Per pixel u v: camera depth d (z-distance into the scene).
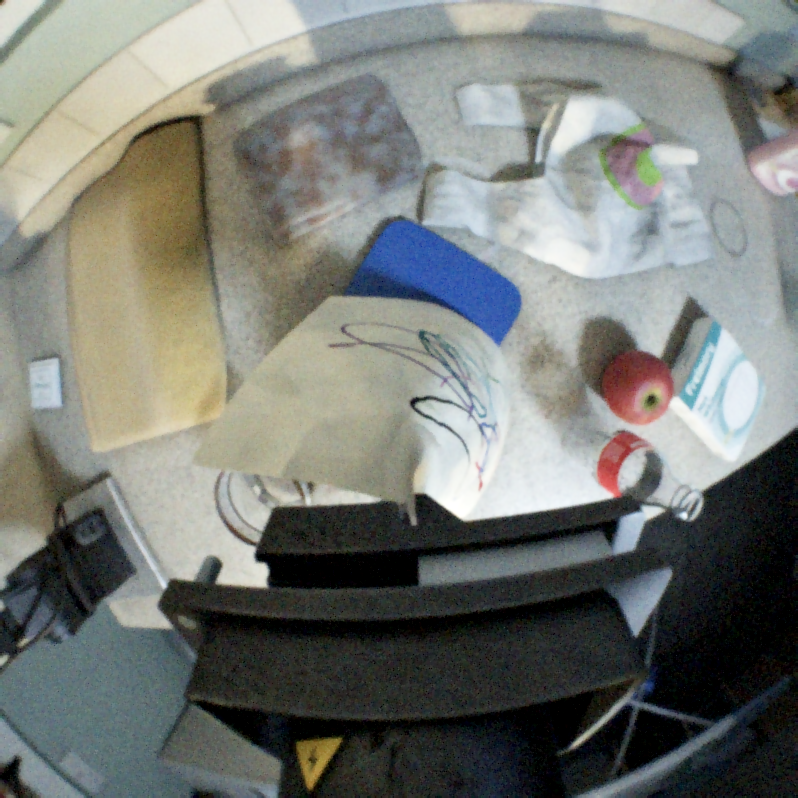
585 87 0.290
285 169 0.311
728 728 0.496
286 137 0.290
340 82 0.302
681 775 0.521
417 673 0.050
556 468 0.353
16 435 0.343
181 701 0.885
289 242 0.331
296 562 0.075
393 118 0.303
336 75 0.301
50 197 0.272
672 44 0.239
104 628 0.755
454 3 0.227
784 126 0.260
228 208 0.326
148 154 0.277
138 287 0.292
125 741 0.543
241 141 0.290
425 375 0.184
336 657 0.054
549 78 0.292
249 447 0.127
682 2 0.139
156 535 0.380
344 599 0.062
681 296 0.323
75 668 0.557
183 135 0.294
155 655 0.904
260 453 0.124
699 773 0.950
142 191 0.278
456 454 0.182
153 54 0.180
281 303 0.339
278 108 0.308
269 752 0.063
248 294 0.338
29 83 0.100
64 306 0.344
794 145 0.172
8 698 0.259
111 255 0.316
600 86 0.288
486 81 0.297
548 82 0.293
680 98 0.279
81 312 0.322
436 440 0.159
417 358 0.197
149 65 0.192
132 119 0.253
